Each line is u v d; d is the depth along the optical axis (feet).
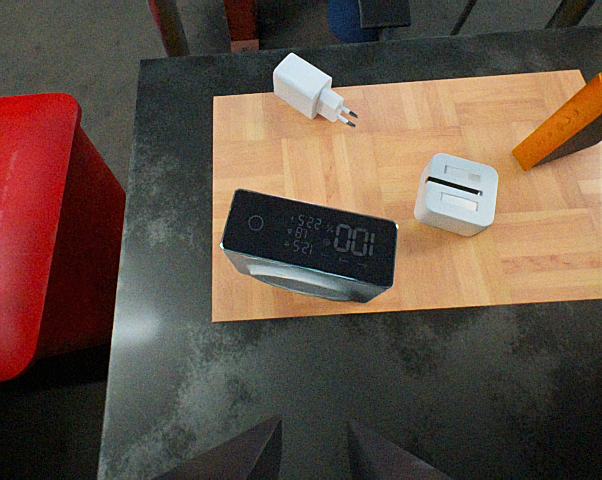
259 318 1.063
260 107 1.341
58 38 3.735
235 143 1.289
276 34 3.619
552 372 0.980
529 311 1.040
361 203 1.182
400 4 2.508
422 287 1.075
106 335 2.192
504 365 0.991
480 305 1.049
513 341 1.013
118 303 1.102
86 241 1.958
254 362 1.023
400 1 2.511
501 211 1.151
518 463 0.909
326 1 3.757
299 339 1.040
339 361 1.014
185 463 0.279
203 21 3.731
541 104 1.291
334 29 3.505
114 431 0.975
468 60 1.383
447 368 0.995
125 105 3.378
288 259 0.823
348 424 0.375
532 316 1.035
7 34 3.789
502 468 0.906
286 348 1.033
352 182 1.212
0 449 2.383
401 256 1.112
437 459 0.919
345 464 0.924
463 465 0.912
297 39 3.582
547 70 1.349
